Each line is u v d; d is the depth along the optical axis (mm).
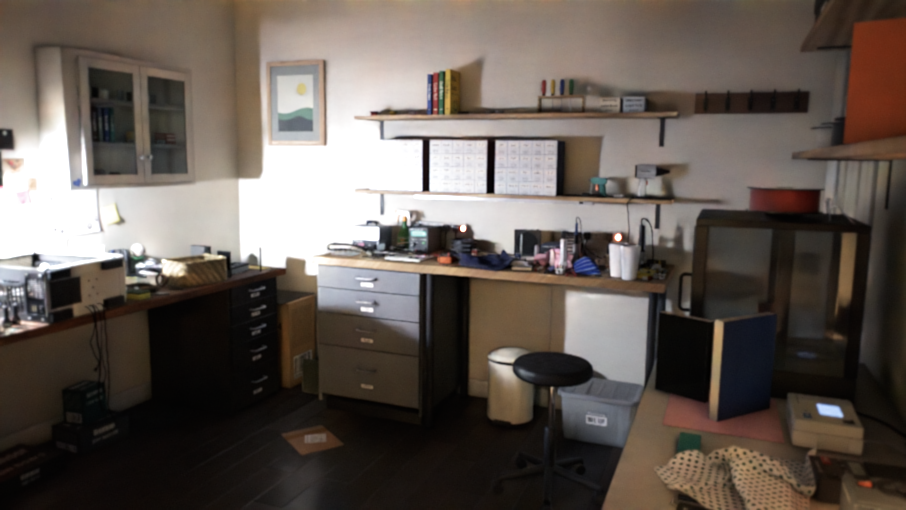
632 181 3467
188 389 3668
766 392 1641
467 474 2958
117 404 3603
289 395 3904
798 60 3120
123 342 3631
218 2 4134
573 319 3671
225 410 3586
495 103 3693
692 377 1706
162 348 3704
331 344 3597
